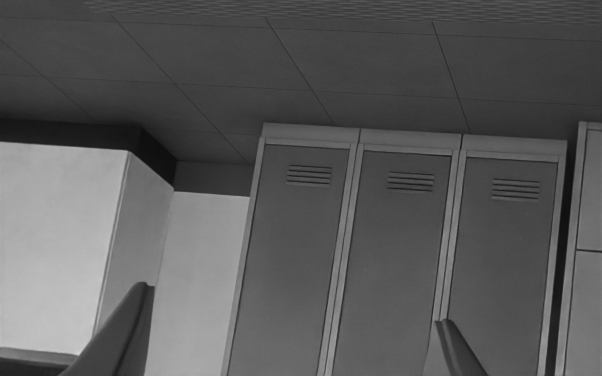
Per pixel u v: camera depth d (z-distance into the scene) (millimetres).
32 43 3169
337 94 3233
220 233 3962
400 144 3440
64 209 3651
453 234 3326
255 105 3410
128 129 3753
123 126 3760
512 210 3310
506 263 3273
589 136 3166
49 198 3671
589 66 2822
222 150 3881
